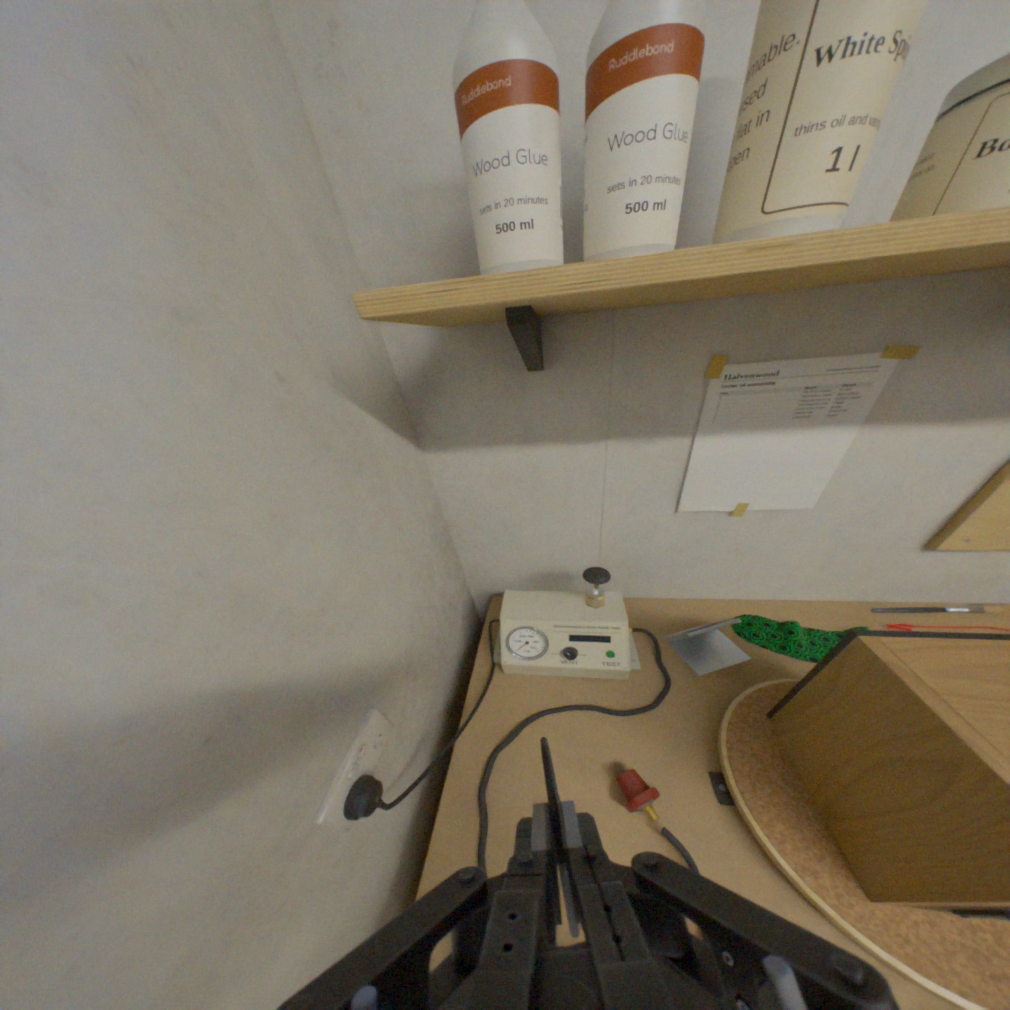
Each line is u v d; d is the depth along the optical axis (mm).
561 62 294
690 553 672
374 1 283
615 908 84
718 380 450
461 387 495
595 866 105
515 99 219
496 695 593
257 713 253
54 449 157
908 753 287
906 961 298
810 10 189
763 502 569
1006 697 270
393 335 457
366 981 77
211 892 217
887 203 330
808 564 660
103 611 171
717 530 626
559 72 298
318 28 295
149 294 196
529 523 662
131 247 188
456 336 450
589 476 575
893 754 300
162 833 192
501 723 549
